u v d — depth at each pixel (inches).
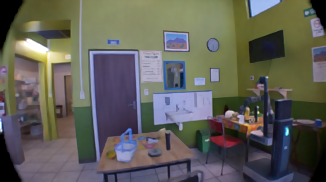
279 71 92.42
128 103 111.04
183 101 118.93
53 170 87.87
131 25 106.66
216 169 88.71
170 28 114.57
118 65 108.32
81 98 99.00
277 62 93.37
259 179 62.80
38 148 122.33
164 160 46.03
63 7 93.62
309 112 73.92
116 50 108.10
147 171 90.41
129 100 111.17
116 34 104.10
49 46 144.33
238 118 92.51
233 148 117.16
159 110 113.86
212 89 126.00
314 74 70.17
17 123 93.10
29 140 141.57
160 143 60.28
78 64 98.02
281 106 57.97
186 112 113.56
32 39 116.31
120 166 42.86
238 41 128.24
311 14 66.00
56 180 77.20
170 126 116.91
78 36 97.28
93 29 99.78
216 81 126.28
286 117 58.99
